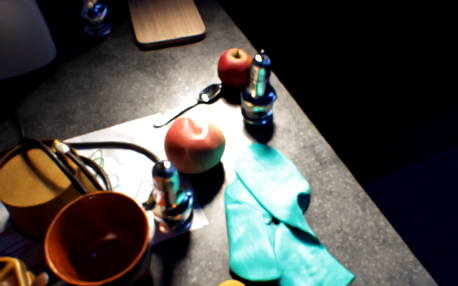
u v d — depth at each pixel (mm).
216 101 635
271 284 452
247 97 573
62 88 647
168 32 724
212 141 500
